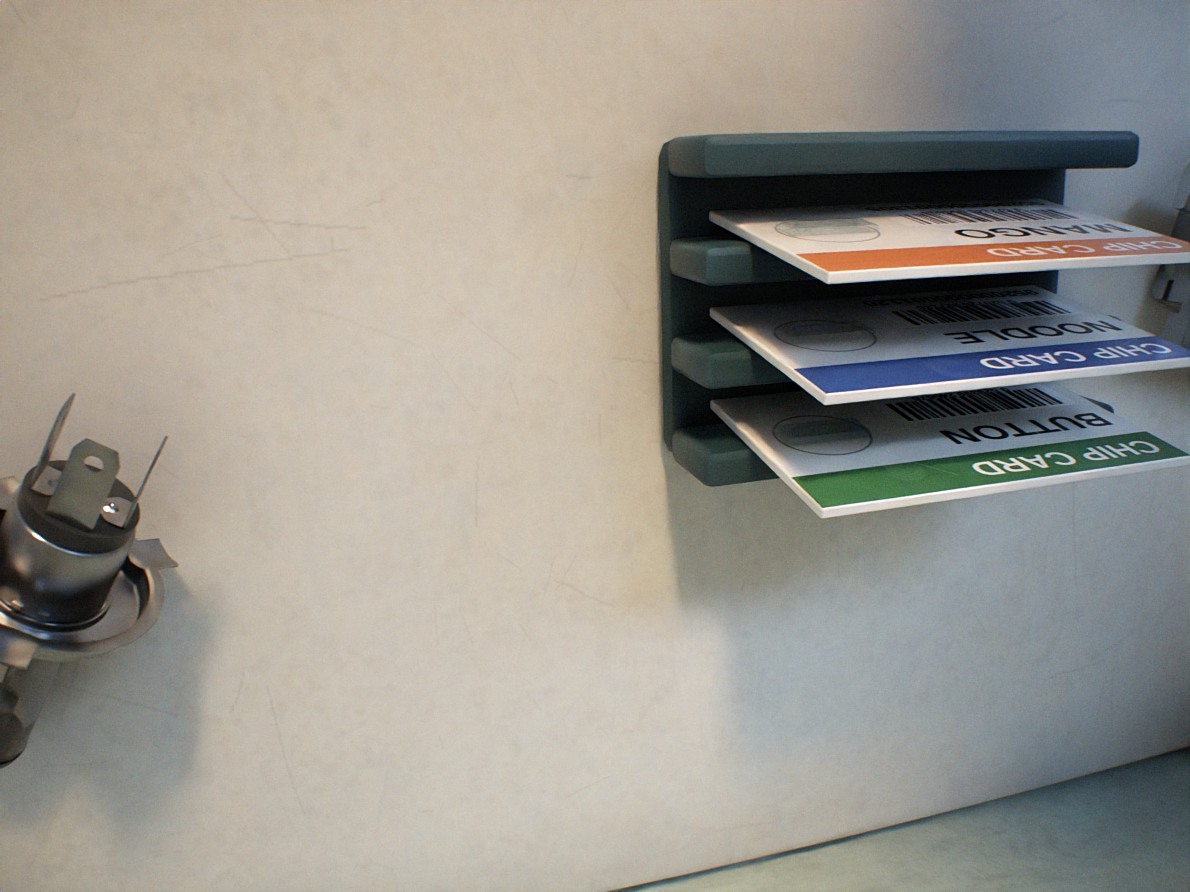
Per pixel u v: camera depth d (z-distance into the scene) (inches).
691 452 8.22
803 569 9.83
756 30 8.30
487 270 8.24
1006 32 8.91
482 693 9.26
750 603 9.77
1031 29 8.97
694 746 10.05
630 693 9.68
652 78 8.18
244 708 8.68
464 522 8.77
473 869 9.75
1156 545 11.06
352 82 7.58
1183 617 11.49
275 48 7.37
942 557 10.26
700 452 8.06
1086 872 10.38
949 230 7.65
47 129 7.09
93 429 7.73
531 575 9.07
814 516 9.71
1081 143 8.08
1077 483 10.49
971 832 11.17
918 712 10.73
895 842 11.09
